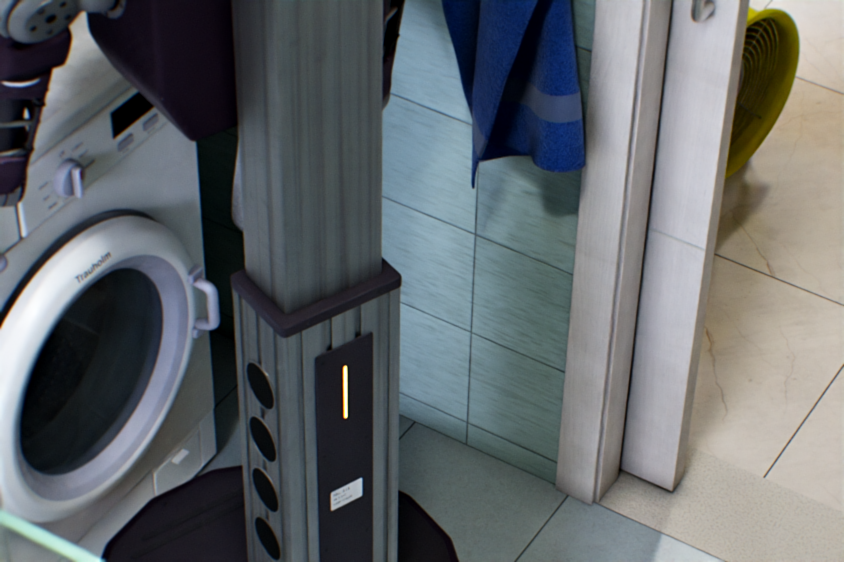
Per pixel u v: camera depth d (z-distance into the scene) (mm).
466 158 3175
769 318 3840
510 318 3331
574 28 2924
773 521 3475
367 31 2225
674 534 3443
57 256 2835
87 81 2821
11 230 2734
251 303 2428
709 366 3739
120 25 2253
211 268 3640
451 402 3524
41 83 2283
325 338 2444
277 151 2253
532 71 2917
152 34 2195
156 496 3092
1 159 2390
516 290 3287
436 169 3221
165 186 3039
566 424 3393
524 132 2998
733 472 3552
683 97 3004
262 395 2515
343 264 2413
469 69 2930
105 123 2830
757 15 3812
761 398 3686
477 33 2888
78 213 2869
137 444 3147
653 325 3298
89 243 2859
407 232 3336
